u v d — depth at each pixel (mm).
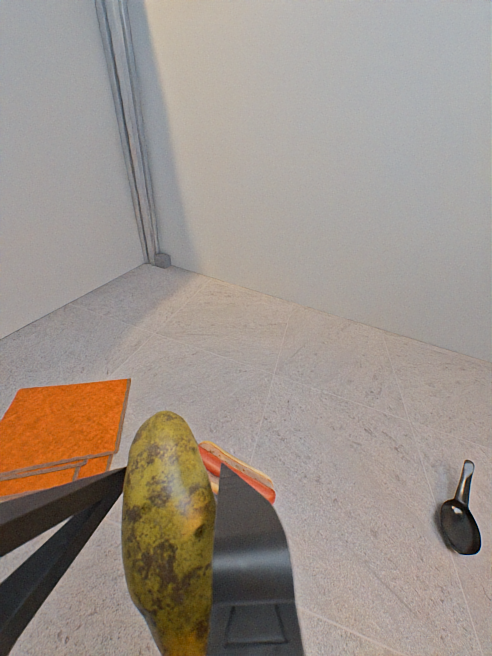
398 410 439
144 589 84
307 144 446
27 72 329
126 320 497
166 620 81
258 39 378
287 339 547
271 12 357
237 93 428
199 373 422
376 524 289
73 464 276
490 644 228
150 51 426
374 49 351
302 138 442
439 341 633
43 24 329
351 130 415
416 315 604
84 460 281
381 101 382
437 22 320
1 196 344
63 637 189
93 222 503
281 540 53
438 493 332
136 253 665
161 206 616
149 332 481
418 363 567
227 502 72
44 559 78
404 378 514
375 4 326
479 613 244
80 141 426
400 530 289
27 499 77
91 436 301
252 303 644
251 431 354
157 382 391
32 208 386
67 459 277
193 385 400
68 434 298
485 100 351
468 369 585
